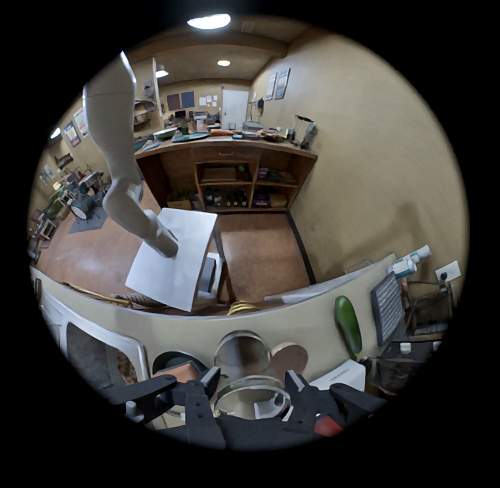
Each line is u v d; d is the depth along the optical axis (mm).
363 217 526
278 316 185
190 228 482
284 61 541
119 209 152
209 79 1885
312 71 371
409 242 239
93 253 805
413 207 207
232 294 965
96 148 830
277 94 1077
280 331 168
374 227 452
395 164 248
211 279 836
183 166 1114
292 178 1170
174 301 314
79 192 841
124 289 751
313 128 756
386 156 281
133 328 119
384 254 385
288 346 137
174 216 506
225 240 1260
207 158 783
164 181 1129
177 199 1291
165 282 342
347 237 666
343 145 540
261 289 1020
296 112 891
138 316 137
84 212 892
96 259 786
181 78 1425
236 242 1264
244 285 1024
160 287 328
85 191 977
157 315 160
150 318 143
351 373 70
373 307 188
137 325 126
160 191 1064
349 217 638
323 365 119
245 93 2627
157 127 1234
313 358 132
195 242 449
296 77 586
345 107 368
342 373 81
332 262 813
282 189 1593
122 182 152
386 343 110
